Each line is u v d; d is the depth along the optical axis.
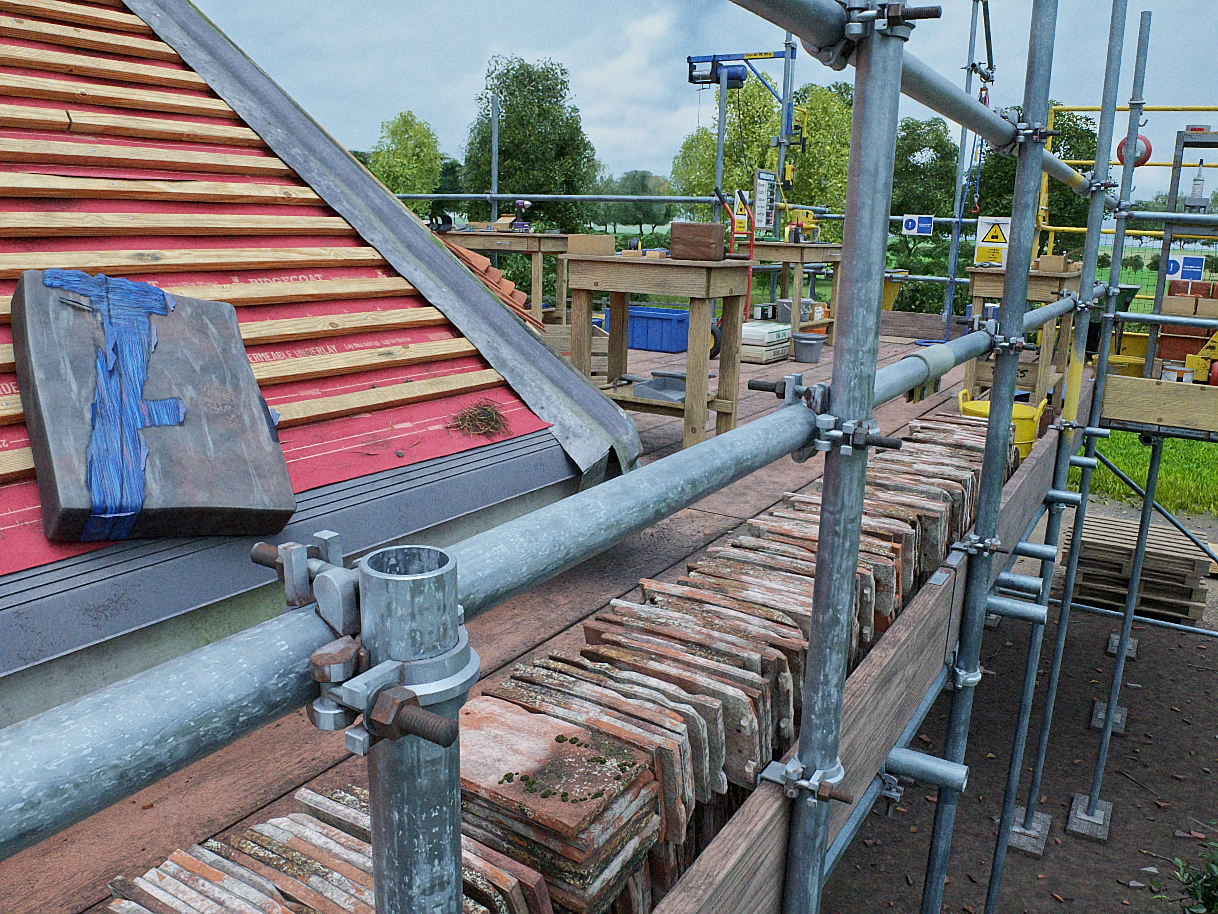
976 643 2.124
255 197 2.081
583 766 0.994
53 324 1.409
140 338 1.495
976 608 2.104
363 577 0.453
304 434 1.742
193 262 1.815
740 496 3.166
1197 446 16.256
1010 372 1.978
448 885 0.495
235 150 2.177
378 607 0.450
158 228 1.819
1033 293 4.134
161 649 1.387
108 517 1.267
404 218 2.334
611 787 0.961
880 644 1.604
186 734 0.406
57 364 1.370
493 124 7.738
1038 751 5.270
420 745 0.466
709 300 3.356
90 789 0.369
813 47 0.995
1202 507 12.370
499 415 2.135
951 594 1.975
